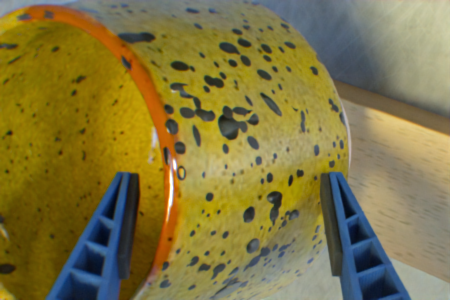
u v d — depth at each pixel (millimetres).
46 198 238
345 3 274
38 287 213
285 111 202
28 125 231
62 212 241
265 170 194
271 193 197
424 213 243
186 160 177
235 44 200
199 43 192
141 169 267
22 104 226
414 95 266
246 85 194
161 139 174
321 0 278
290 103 204
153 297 185
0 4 333
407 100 268
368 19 271
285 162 200
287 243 211
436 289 272
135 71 175
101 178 259
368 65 273
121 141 264
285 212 204
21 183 231
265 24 215
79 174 250
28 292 210
